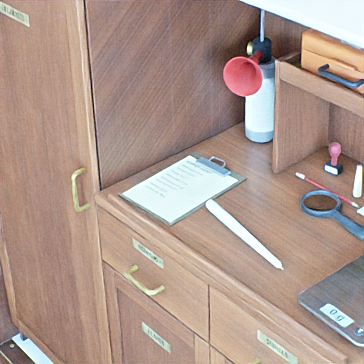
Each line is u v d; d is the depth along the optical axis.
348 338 1.388
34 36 1.785
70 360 2.300
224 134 2.000
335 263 1.581
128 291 1.853
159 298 1.752
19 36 1.841
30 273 2.297
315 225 1.685
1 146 2.139
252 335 1.526
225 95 1.973
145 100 1.807
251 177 1.840
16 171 2.119
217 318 1.600
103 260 1.910
